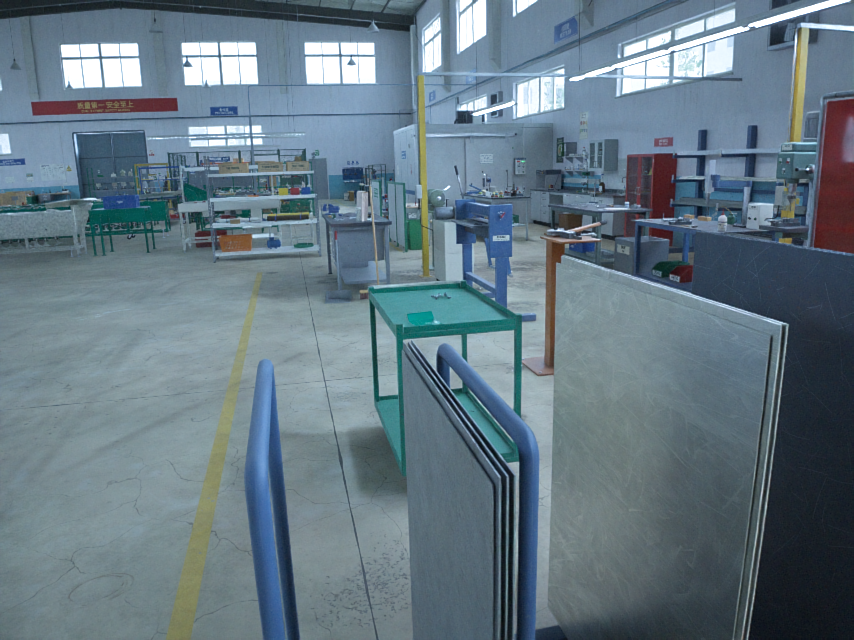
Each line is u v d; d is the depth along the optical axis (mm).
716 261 1745
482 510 1012
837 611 1398
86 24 27766
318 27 29991
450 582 1296
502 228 5759
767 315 1566
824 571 1431
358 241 7373
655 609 1369
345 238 7332
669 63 10840
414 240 11367
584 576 1727
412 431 1607
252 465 961
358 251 7399
